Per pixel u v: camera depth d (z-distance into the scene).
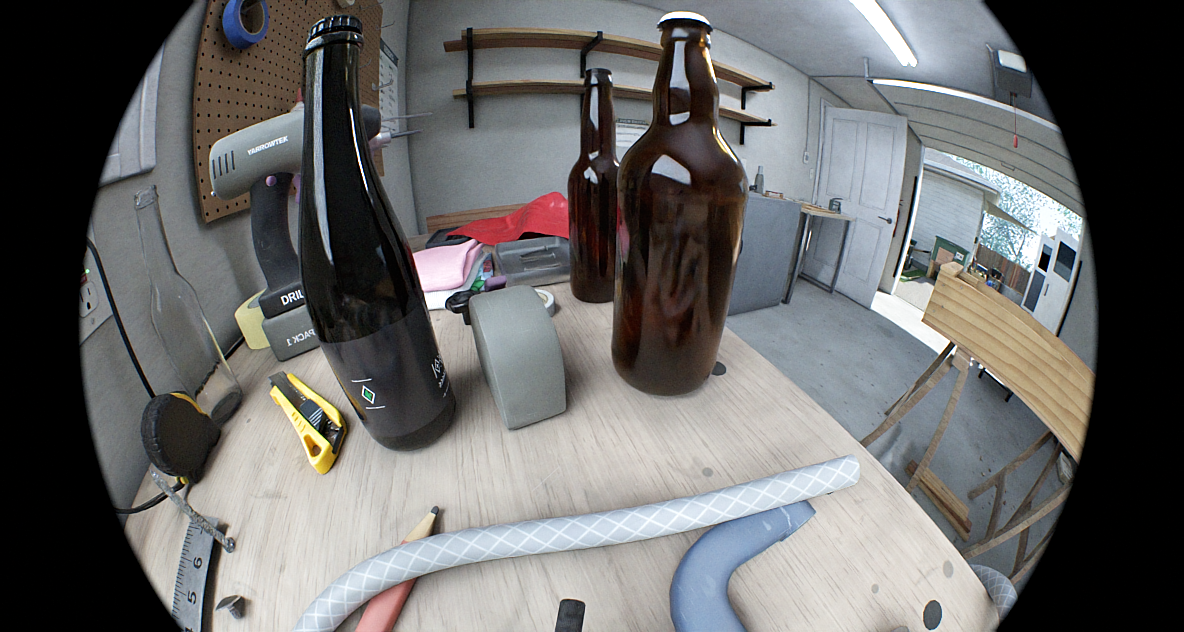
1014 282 2.398
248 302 0.240
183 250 0.135
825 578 0.078
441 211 1.681
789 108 2.007
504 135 1.581
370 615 0.062
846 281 2.508
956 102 0.560
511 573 0.099
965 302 0.456
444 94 1.324
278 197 0.171
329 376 0.203
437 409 0.154
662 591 0.091
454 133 1.472
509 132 1.581
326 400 0.178
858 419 1.162
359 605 0.062
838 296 2.545
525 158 1.697
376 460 0.142
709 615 0.068
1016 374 0.249
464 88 1.263
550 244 0.485
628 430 0.174
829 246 2.640
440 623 0.073
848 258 2.434
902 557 0.066
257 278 0.314
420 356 0.138
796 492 0.094
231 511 0.073
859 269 2.320
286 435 0.140
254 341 0.222
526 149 1.670
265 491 0.098
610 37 1.210
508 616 0.081
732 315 2.160
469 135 1.510
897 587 0.054
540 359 0.159
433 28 1.059
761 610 0.075
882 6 0.414
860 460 0.130
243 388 0.169
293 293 0.205
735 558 0.087
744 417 0.177
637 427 0.176
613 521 0.105
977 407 0.918
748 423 0.172
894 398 1.232
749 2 0.984
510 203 1.810
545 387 0.166
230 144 0.104
